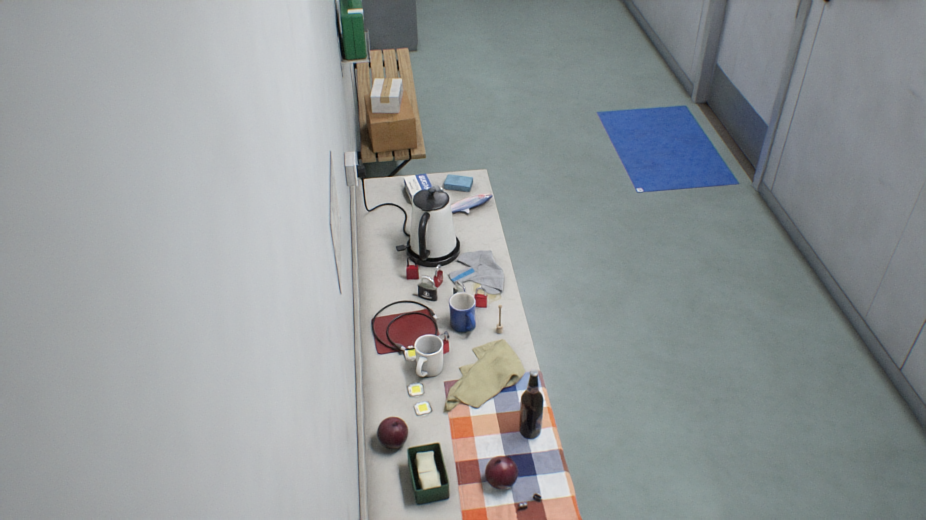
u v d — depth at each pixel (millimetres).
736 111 4779
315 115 1626
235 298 651
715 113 5085
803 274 3907
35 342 286
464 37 5987
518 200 4390
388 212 2850
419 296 2506
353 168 2624
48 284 301
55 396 298
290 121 1165
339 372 1645
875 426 3196
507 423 2127
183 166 521
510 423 2127
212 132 620
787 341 3560
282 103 1087
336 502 1332
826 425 3202
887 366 3392
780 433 3173
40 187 302
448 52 5794
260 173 841
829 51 3625
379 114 3913
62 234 318
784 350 3519
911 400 3250
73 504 305
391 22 5649
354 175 2640
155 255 441
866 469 3040
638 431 3185
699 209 4320
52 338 300
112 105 392
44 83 314
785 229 4170
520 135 4911
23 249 283
